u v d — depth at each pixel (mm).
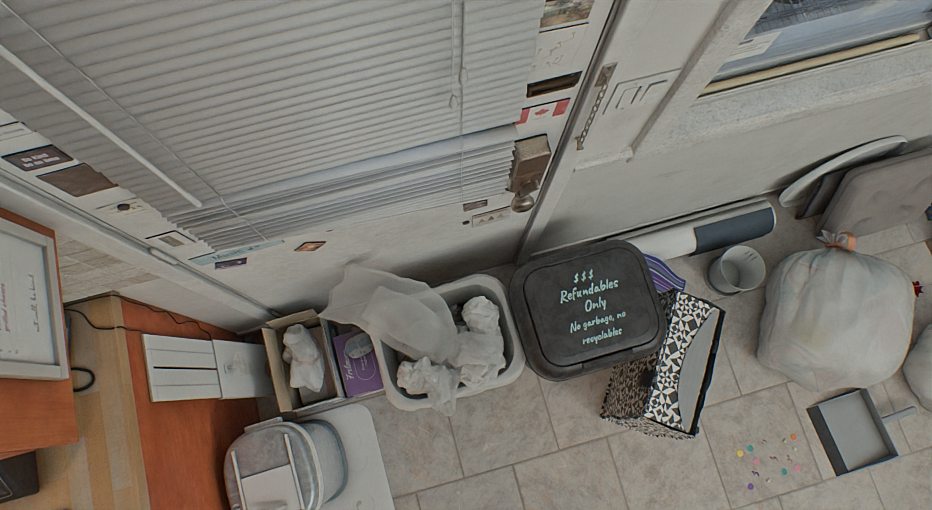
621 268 1684
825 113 1550
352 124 866
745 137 1563
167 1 549
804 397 2194
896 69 1426
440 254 1877
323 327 1971
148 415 1389
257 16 598
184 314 1736
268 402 2183
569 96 1048
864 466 2122
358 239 1504
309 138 867
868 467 2138
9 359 775
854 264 1977
